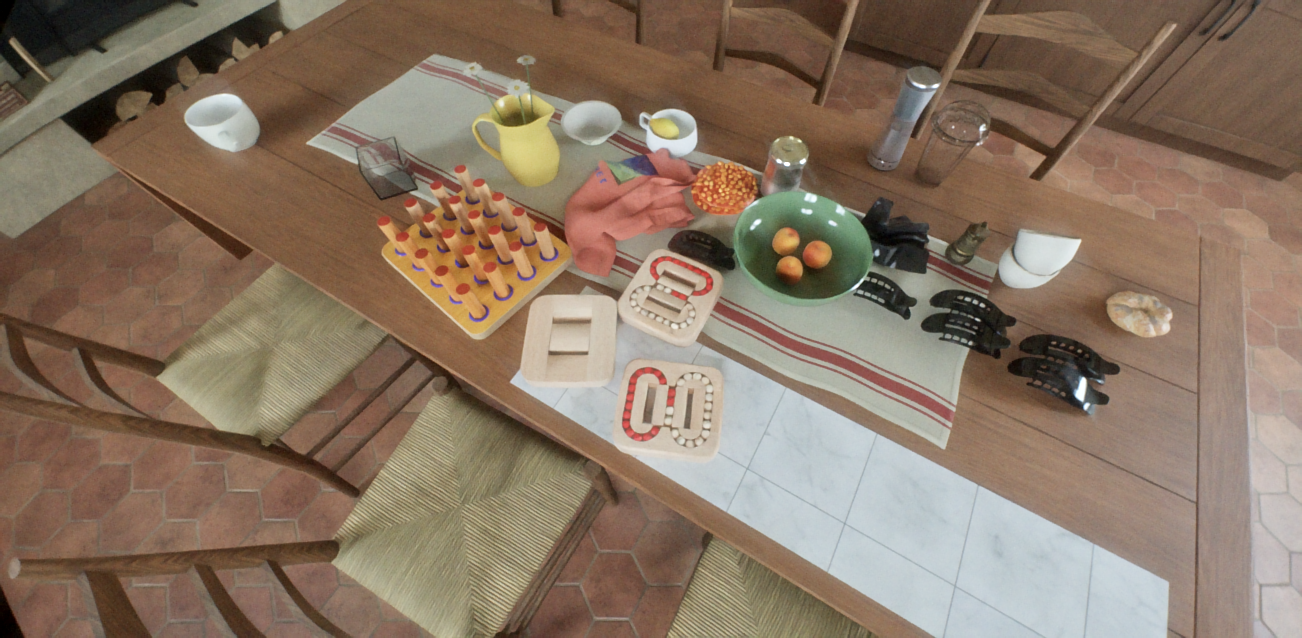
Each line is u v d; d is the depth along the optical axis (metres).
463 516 0.957
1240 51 1.798
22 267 1.806
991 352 0.786
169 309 1.715
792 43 2.584
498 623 0.873
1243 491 0.694
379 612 1.251
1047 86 1.203
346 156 1.036
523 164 0.928
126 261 1.822
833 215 0.887
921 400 0.759
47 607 1.247
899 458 0.713
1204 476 0.704
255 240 0.918
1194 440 0.731
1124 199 2.012
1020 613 0.615
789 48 2.560
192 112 0.998
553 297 0.821
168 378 1.108
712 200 0.947
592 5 2.771
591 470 0.990
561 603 1.263
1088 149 2.167
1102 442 0.728
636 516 1.373
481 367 0.786
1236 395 0.768
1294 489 1.421
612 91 1.157
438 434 1.038
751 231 0.894
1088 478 0.702
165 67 2.167
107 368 1.598
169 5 2.114
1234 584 0.634
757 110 1.122
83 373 0.922
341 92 1.150
